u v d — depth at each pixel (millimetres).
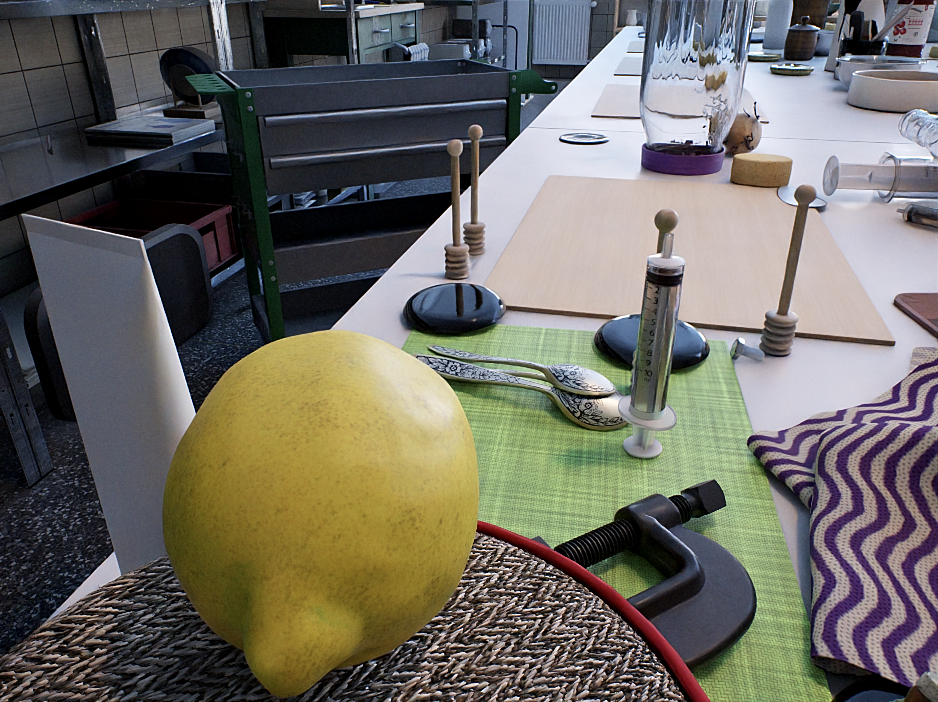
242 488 147
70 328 225
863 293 564
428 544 155
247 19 3057
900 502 314
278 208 2726
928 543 300
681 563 287
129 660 179
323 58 3767
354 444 151
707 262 625
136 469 229
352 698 171
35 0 1529
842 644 258
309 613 142
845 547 296
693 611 271
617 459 377
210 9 2095
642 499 319
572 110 1331
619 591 297
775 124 1204
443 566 160
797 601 292
